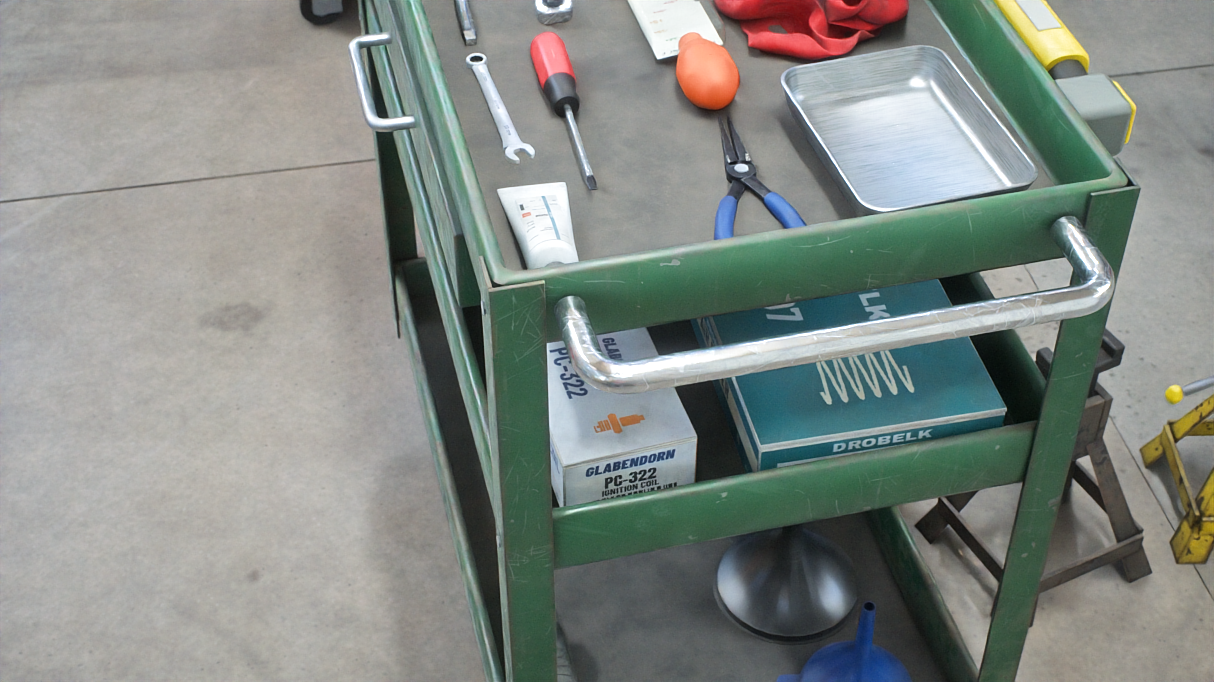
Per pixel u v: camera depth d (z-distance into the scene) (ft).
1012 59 4.539
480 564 6.176
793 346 3.775
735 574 6.020
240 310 8.006
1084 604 6.761
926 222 4.017
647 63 4.783
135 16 9.812
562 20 4.925
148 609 6.744
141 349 7.816
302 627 6.681
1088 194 4.082
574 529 4.428
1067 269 8.216
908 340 3.827
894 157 4.415
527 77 4.735
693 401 4.948
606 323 3.985
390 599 6.780
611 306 3.954
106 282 8.149
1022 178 4.277
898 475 4.596
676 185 4.387
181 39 9.642
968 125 4.486
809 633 5.911
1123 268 8.221
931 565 6.903
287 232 8.417
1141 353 7.795
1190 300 8.055
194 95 9.251
